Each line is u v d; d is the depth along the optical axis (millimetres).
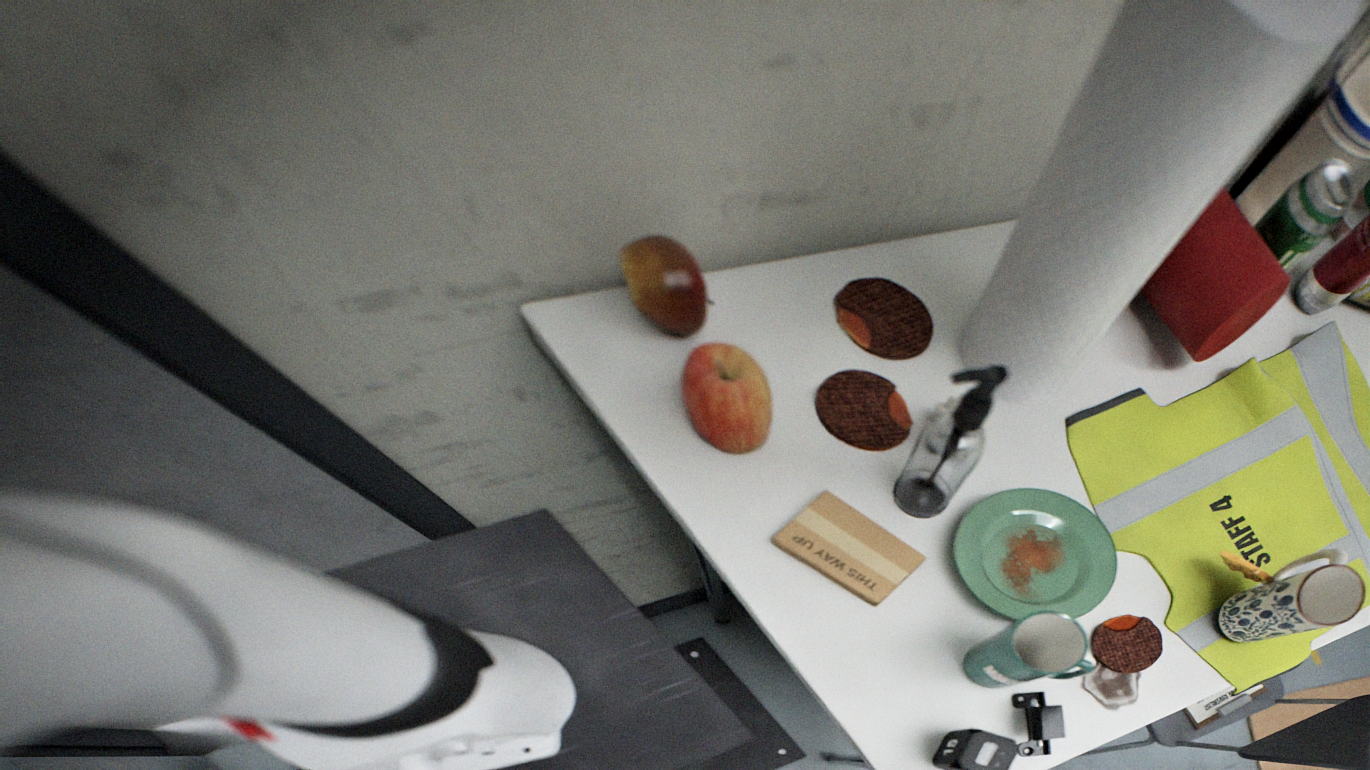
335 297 304
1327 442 529
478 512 537
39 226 229
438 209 282
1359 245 445
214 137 228
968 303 419
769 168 324
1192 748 1435
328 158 248
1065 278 325
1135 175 267
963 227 421
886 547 406
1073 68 334
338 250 283
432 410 401
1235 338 445
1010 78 326
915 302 403
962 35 295
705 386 318
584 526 636
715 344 316
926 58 299
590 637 373
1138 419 468
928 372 415
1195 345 435
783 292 381
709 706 400
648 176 304
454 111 248
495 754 356
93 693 115
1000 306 363
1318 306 496
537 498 551
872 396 402
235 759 885
